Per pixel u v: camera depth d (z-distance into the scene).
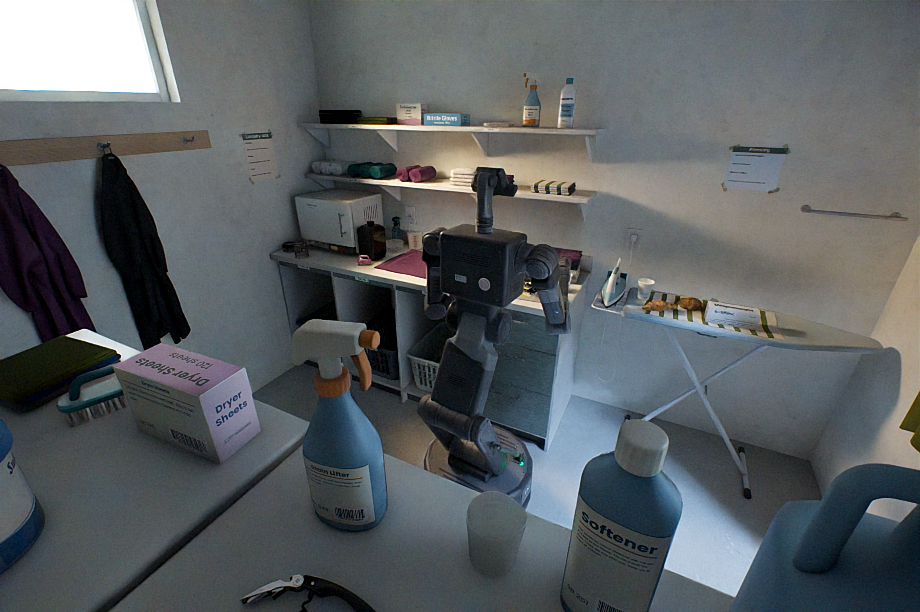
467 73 2.364
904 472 0.228
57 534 0.476
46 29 1.692
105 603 0.416
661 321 1.951
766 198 1.960
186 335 2.314
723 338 2.281
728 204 2.037
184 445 0.592
